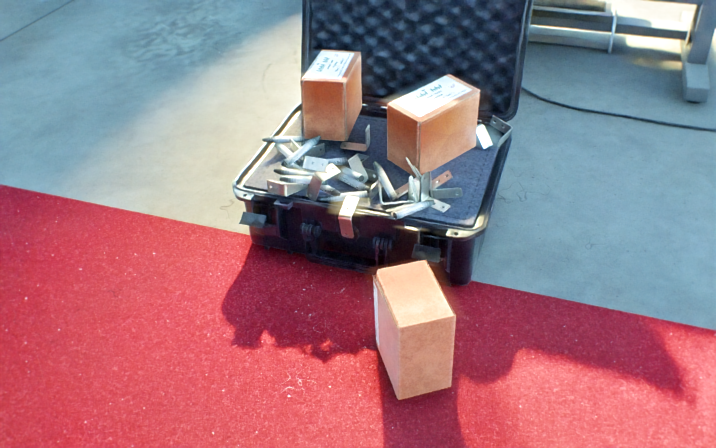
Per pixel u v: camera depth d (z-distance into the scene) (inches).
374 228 47.11
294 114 58.45
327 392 41.88
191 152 64.04
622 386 41.67
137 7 93.64
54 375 43.46
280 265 51.16
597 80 73.36
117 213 56.76
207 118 69.02
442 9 54.60
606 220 54.49
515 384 42.00
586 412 40.27
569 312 46.63
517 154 62.36
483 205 47.67
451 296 48.13
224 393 42.02
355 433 39.54
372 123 56.46
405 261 48.83
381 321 41.64
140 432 39.96
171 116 69.53
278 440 39.30
